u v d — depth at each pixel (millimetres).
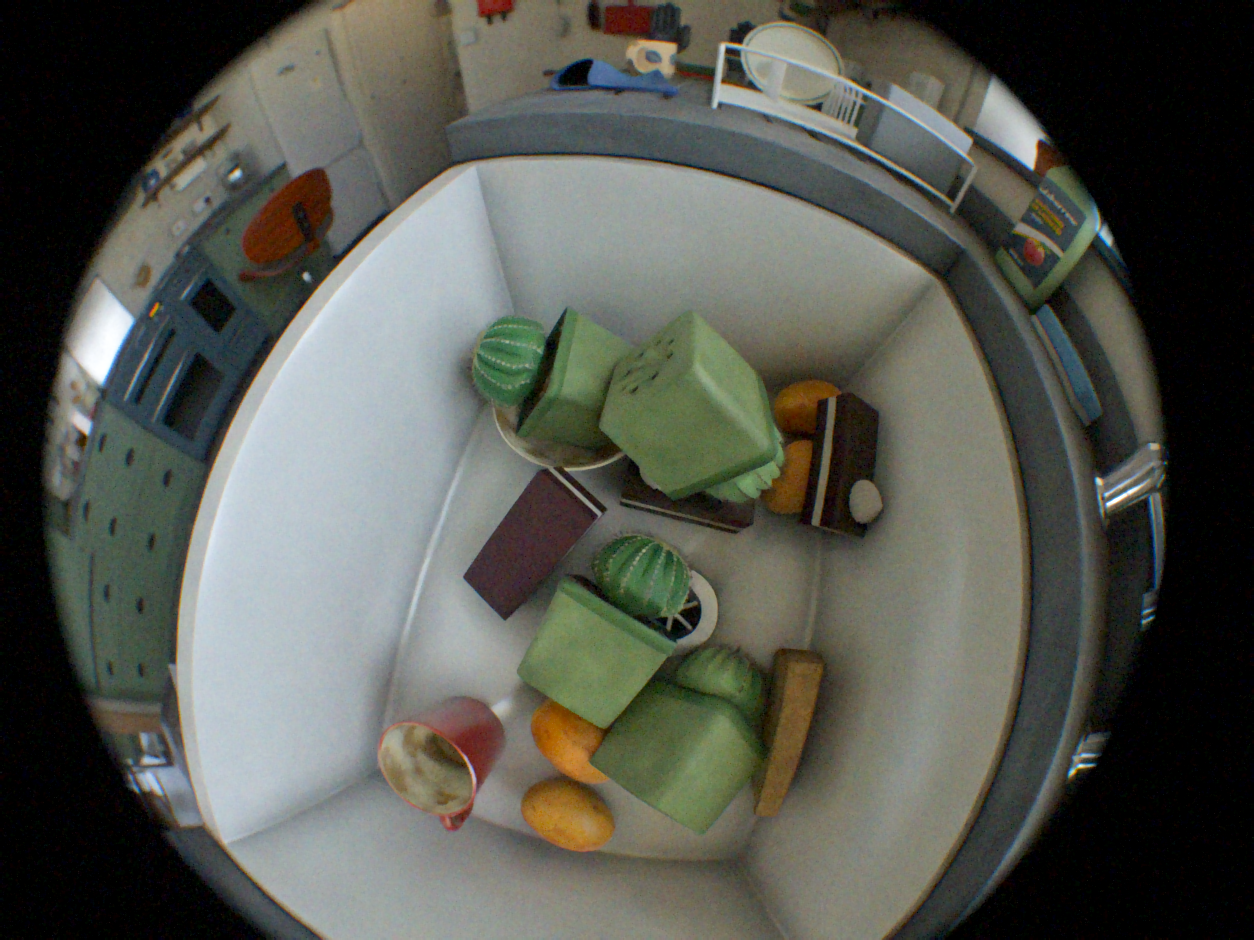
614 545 247
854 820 112
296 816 95
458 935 62
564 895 134
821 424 267
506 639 283
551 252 270
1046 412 74
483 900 107
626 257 260
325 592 175
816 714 220
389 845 127
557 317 353
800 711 176
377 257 151
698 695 192
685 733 171
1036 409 82
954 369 150
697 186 181
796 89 253
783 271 225
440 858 138
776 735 175
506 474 336
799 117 186
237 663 95
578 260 274
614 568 228
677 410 182
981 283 114
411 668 269
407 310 198
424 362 237
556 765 202
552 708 223
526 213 232
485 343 232
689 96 201
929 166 131
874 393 258
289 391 125
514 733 253
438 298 226
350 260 143
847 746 165
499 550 248
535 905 115
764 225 193
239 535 105
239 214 655
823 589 285
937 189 149
